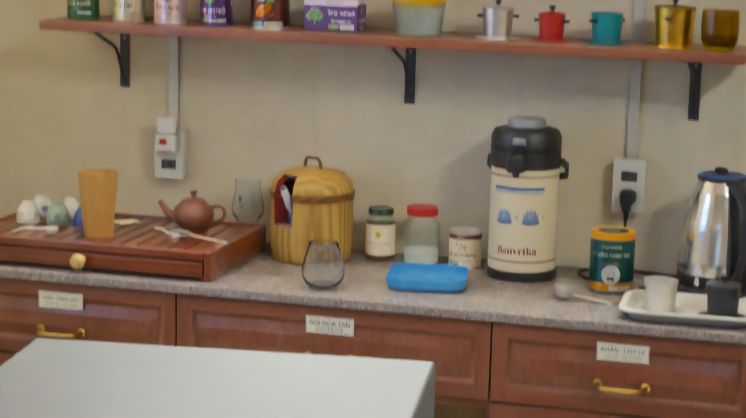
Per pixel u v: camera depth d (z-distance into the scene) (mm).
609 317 3607
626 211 3966
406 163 4162
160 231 4066
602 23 3835
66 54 4350
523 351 3646
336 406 1879
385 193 4188
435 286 3780
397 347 3716
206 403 1878
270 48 4205
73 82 4357
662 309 3622
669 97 3971
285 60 4200
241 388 1937
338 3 4009
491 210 3933
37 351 2067
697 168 3980
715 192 3755
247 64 4227
